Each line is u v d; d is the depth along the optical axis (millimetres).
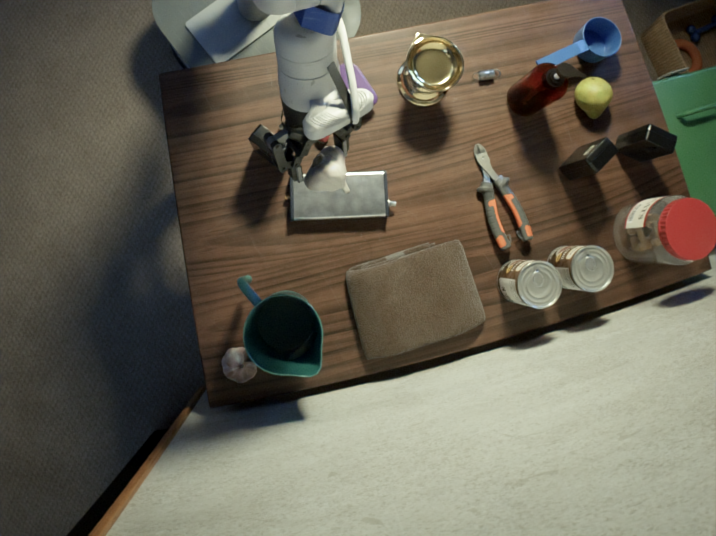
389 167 1086
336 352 973
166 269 1647
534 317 1003
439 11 1954
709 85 1354
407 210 1061
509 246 1016
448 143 1105
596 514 381
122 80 1830
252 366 932
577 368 764
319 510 511
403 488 524
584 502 405
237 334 976
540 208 1070
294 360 879
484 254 1038
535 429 591
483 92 1142
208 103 1112
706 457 407
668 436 472
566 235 1054
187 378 1549
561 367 790
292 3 614
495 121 1123
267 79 1133
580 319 1046
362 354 973
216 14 1583
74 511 1402
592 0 1219
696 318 817
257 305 832
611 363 741
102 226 1678
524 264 945
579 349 854
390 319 952
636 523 349
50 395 1509
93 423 1491
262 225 1041
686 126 1317
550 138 1116
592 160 982
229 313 988
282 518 506
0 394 1499
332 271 1019
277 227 1041
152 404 1519
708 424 466
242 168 1074
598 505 394
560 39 1186
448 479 521
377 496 518
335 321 991
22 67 1828
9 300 1591
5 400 1495
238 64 1140
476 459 553
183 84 1122
